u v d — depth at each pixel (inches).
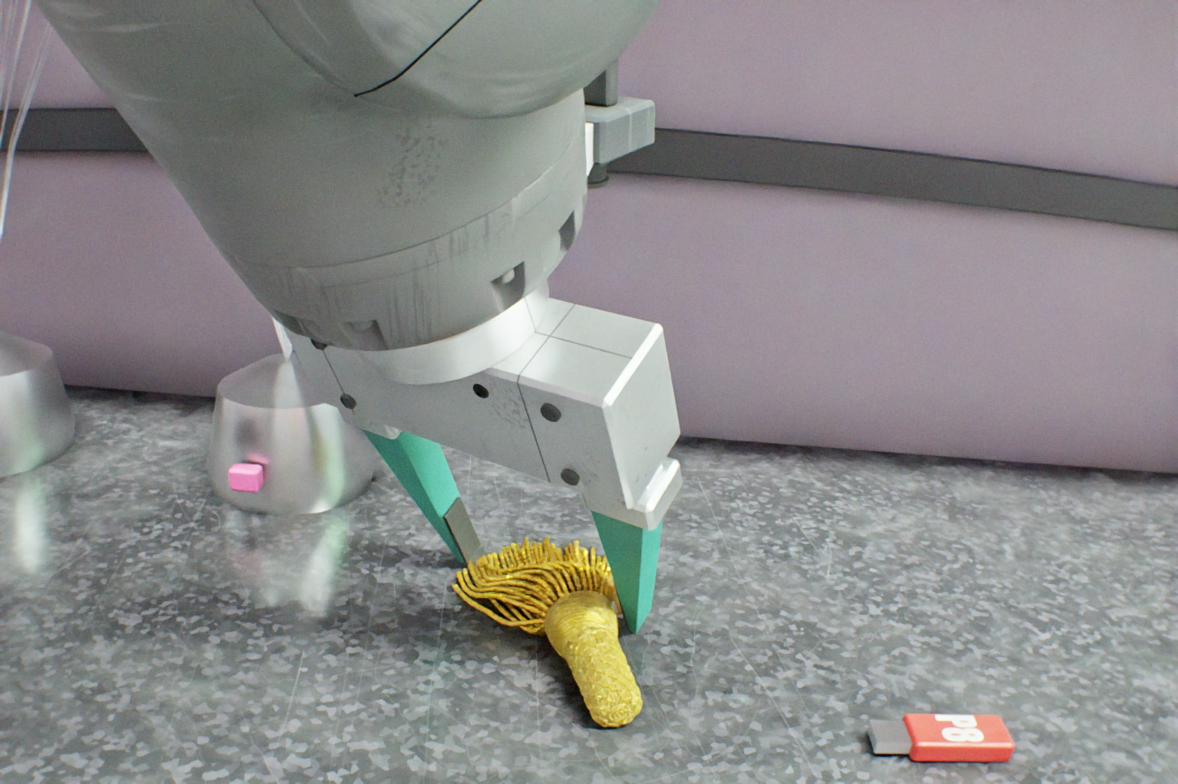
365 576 15.93
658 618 15.28
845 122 20.10
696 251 21.27
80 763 11.08
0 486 17.87
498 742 12.26
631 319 10.90
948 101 19.75
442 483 15.17
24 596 14.40
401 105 6.44
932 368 21.71
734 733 12.66
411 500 18.68
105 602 14.51
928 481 20.84
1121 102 19.38
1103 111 19.49
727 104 20.18
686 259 21.35
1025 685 13.77
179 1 5.93
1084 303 20.91
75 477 18.53
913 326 21.43
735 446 22.16
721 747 12.37
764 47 19.73
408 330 9.29
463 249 8.71
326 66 6.08
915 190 19.91
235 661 13.44
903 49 19.49
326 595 15.30
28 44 20.72
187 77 6.66
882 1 19.20
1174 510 19.88
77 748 11.33
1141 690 13.60
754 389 22.20
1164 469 22.04
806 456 21.83
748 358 21.97
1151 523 19.22
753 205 20.84
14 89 21.09
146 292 22.53
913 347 21.58
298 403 17.47
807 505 19.43
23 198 21.97
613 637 13.52
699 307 21.67
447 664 13.80
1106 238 20.38
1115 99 19.37
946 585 16.58
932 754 12.03
